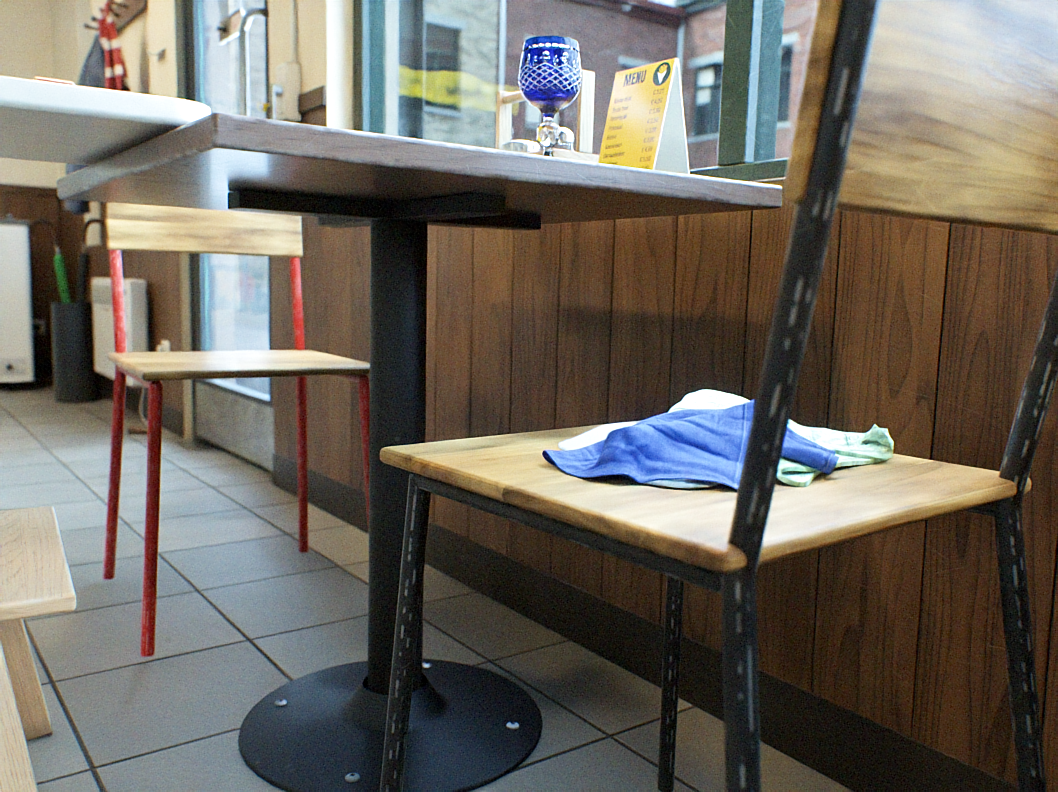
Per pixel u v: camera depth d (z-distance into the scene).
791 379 0.508
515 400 1.717
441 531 1.959
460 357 1.869
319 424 2.474
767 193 1.117
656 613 1.432
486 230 1.768
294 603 1.762
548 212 1.279
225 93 3.487
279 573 1.939
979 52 0.557
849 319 1.126
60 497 2.556
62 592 0.861
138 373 1.456
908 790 1.091
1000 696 1.000
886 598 1.105
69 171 3.990
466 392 1.856
